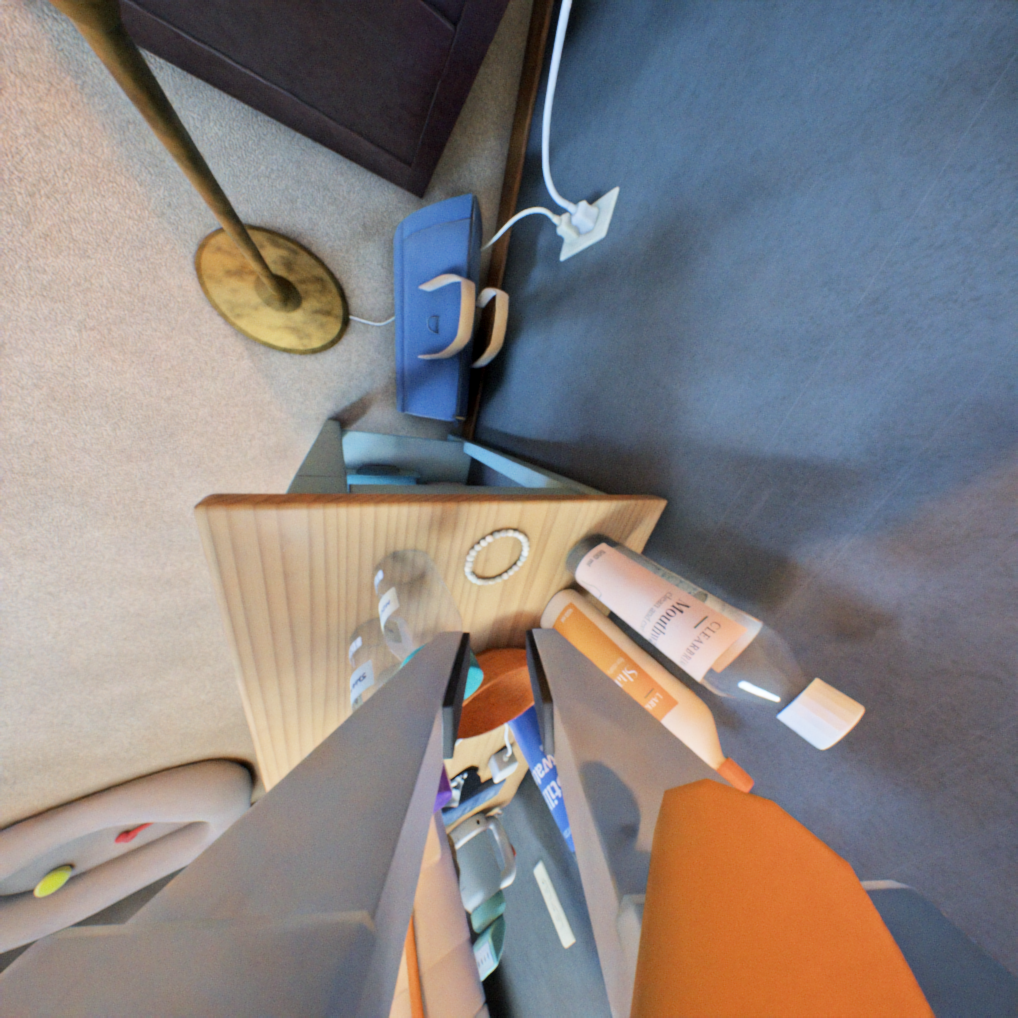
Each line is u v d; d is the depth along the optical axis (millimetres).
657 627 211
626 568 248
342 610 202
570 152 510
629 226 409
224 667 959
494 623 298
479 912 487
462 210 495
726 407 309
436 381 641
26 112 411
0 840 831
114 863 1040
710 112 318
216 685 976
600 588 258
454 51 364
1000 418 181
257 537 154
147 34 407
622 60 415
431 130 476
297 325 629
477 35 345
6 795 832
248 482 745
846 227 234
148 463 641
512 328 688
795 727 160
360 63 401
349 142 527
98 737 875
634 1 397
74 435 573
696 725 201
